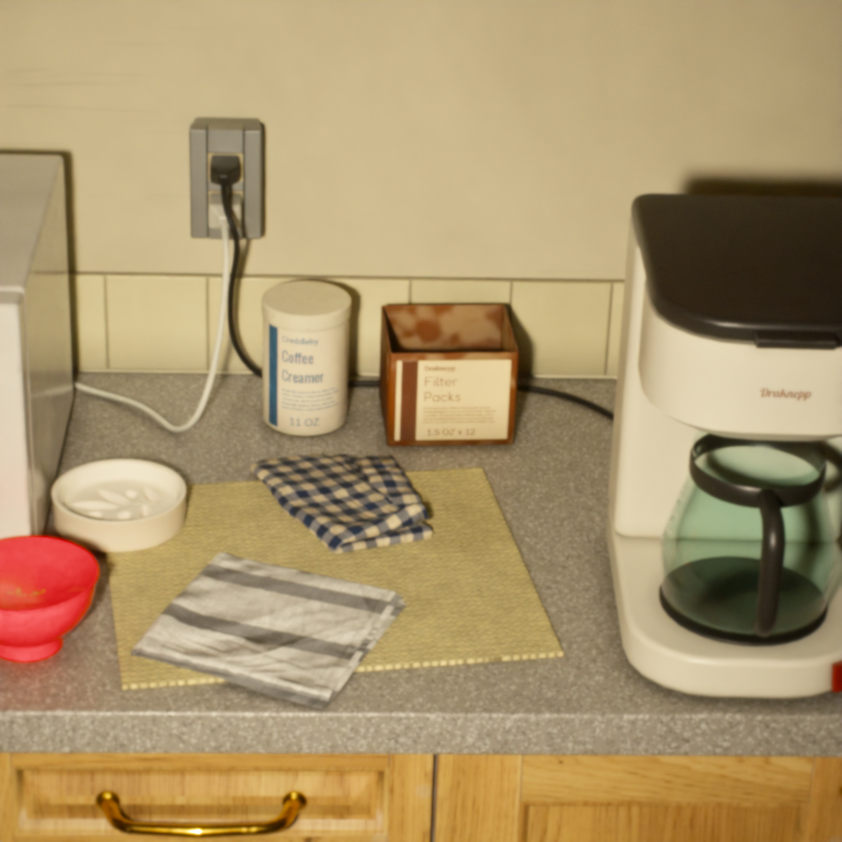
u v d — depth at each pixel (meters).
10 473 1.921
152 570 2.001
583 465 2.212
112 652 1.890
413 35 2.231
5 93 2.242
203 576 1.982
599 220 2.325
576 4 2.224
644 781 1.910
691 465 1.847
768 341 1.693
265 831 1.867
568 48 2.243
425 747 1.838
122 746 1.827
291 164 2.286
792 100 2.276
